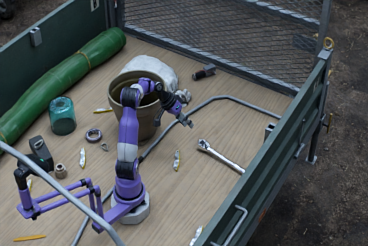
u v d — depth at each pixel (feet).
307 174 9.560
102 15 9.170
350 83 11.569
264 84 8.446
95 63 8.569
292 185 9.360
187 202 6.693
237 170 7.049
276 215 8.871
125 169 6.036
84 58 8.412
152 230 6.365
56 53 8.421
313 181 9.419
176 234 6.327
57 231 6.318
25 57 7.803
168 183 6.923
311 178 9.475
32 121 7.605
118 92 7.487
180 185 6.901
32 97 7.608
